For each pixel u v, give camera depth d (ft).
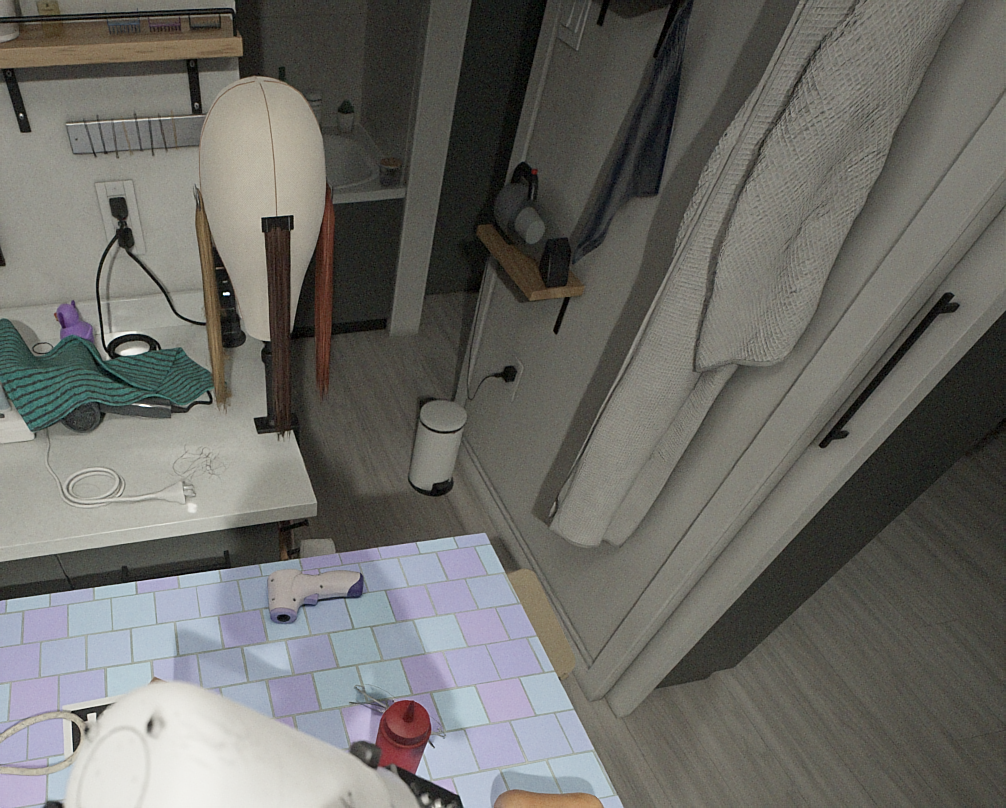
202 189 2.647
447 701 2.722
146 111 3.381
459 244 9.529
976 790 5.636
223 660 2.824
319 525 7.350
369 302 9.158
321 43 8.410
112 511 3.316
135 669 2.792
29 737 2.603
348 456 8.031
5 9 2.779
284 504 3.360
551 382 5.774
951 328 2.880
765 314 3.396
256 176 2.449
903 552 7.227
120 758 0.582
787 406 3.545
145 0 3.041
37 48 2.826
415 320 9.438
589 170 4.795
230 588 3.054
